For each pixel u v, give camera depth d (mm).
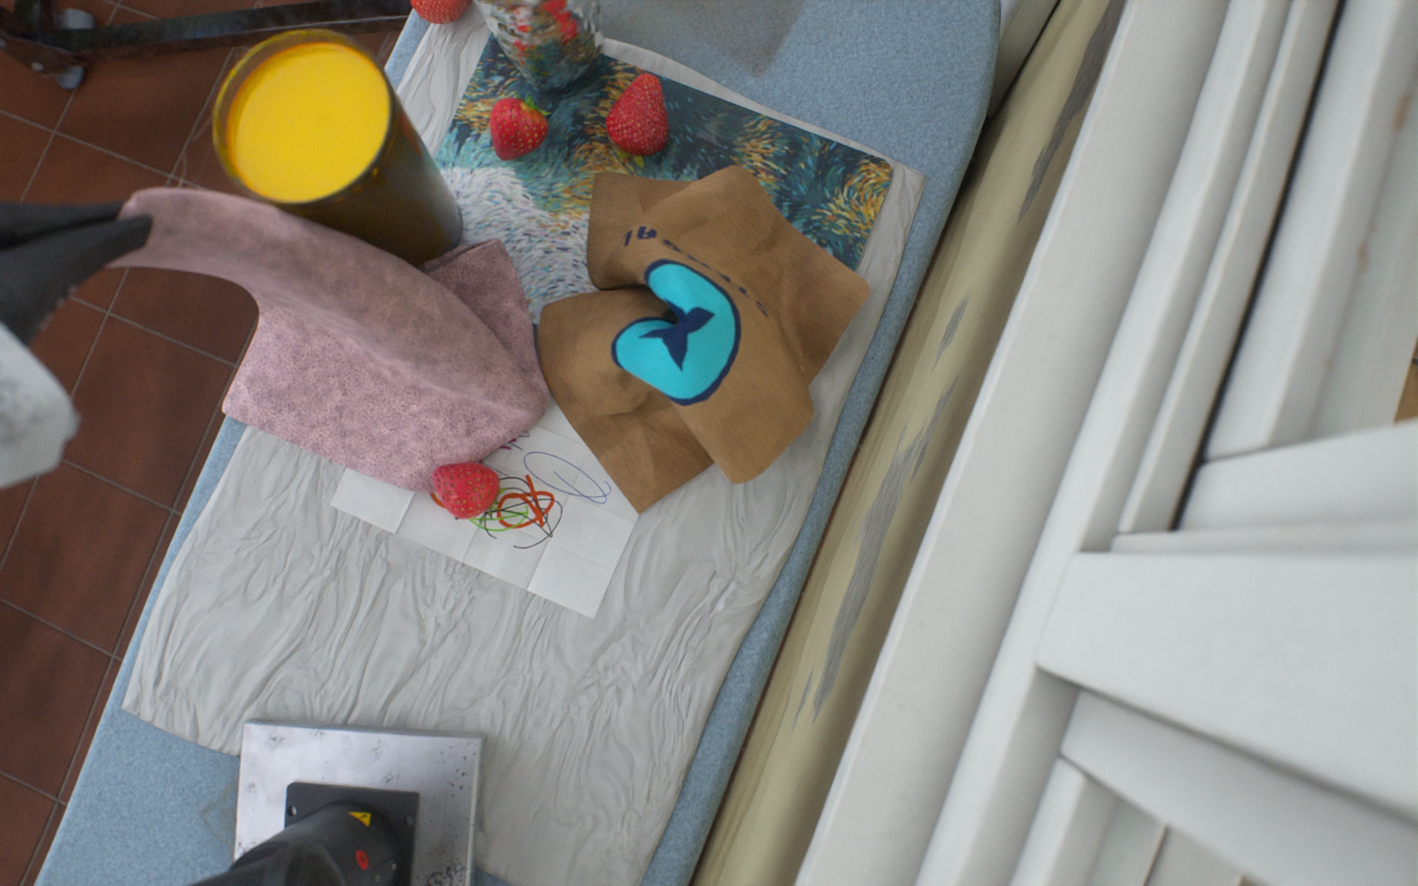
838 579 1025
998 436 444
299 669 565
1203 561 272
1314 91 406
